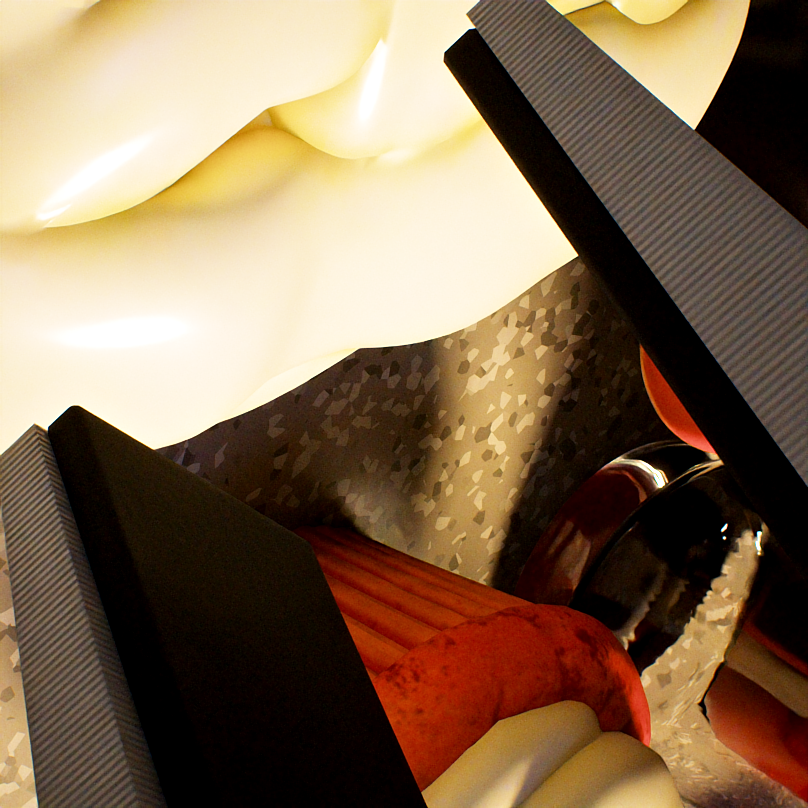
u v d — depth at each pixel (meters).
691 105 0.149
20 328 0.111
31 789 0.255
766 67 0.207
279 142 0.120
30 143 0.105
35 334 0.112
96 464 0.079
